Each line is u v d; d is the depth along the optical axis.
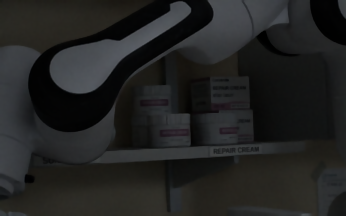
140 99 1.364
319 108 1.394
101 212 1.413
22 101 0.981
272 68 1.497
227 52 1.085
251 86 1.550
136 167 1.454
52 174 1.368
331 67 1.203
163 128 1.252
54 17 1.384
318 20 1.099
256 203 1.593
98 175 1.413
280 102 1.480
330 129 1.374
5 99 0.971
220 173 1.551
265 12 1.094
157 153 1.211
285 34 1.169
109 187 1.423
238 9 1.066
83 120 0.906
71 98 0.893
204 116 1.325
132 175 1.449
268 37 1.216
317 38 1.130
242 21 1.070
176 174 1.467
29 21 1.359
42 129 0.963
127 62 0.934
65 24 1.394
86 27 1.415
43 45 1.370
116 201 1.429
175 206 1.477
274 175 1.620
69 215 1.380
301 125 1.433
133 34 0.958
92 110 0.904
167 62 1.483
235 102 1.435
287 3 1.142
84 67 0.906
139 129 1.360
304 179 1.661
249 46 1.554
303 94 1.428
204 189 1.530
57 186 1.371
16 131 0.965
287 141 1.389
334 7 1.080
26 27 1.356
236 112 1.437
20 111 0.977
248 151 1.298
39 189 1.354
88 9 1.419
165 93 1.371
